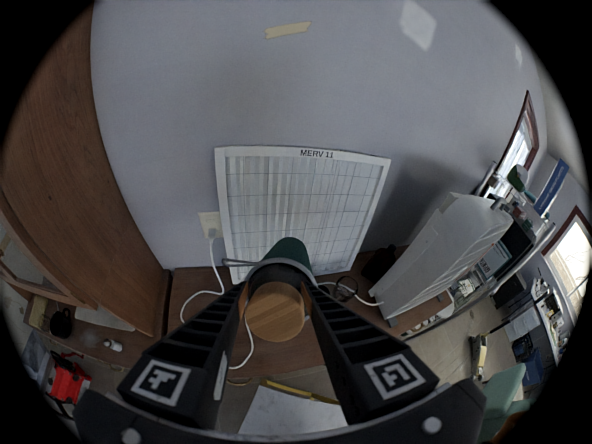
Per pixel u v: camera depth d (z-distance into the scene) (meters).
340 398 0.052
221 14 0.167
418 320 0.609
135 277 0.431
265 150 0.400
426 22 0.171
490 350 0.985
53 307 0.299
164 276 0.632
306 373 1.067
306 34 0.232
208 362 0.053
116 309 0.301
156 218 0.478
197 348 0.060
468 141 0.476
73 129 0.149
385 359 0.053
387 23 0.200
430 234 0.383
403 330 0.579
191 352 0.060
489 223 0.244
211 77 0.266
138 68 0.190
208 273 0.675
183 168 0.397
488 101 0.325
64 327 0.254
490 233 0.289
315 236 0.607
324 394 0.948
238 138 0.383
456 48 0.206
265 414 0.325
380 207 0.658
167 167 0.381
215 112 0.325
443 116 0.396
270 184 0.467
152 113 0.277
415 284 0.431
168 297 0.624
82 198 0.218
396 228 0.793
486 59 0.190
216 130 0.355
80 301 0.182
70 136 0.147
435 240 0.368
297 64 0.282
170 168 0.386
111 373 0.650
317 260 0.703
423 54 0.251
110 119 0.237
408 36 0.218
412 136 0.448
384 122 0.409
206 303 0.586
